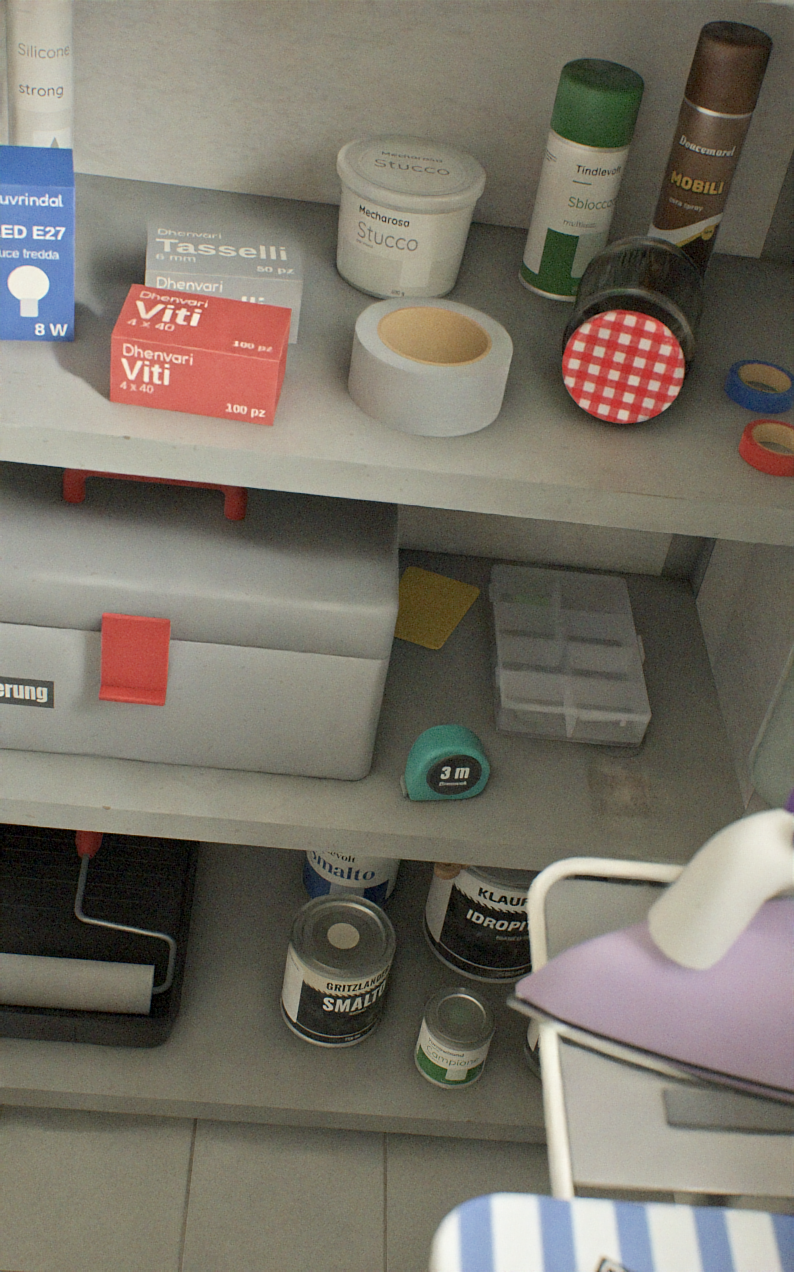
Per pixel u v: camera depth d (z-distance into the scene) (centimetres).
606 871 80.1
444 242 119.7
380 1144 162.8
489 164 133.8
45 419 103.5
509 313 123.5
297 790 130.6
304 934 156.6
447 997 158.0
